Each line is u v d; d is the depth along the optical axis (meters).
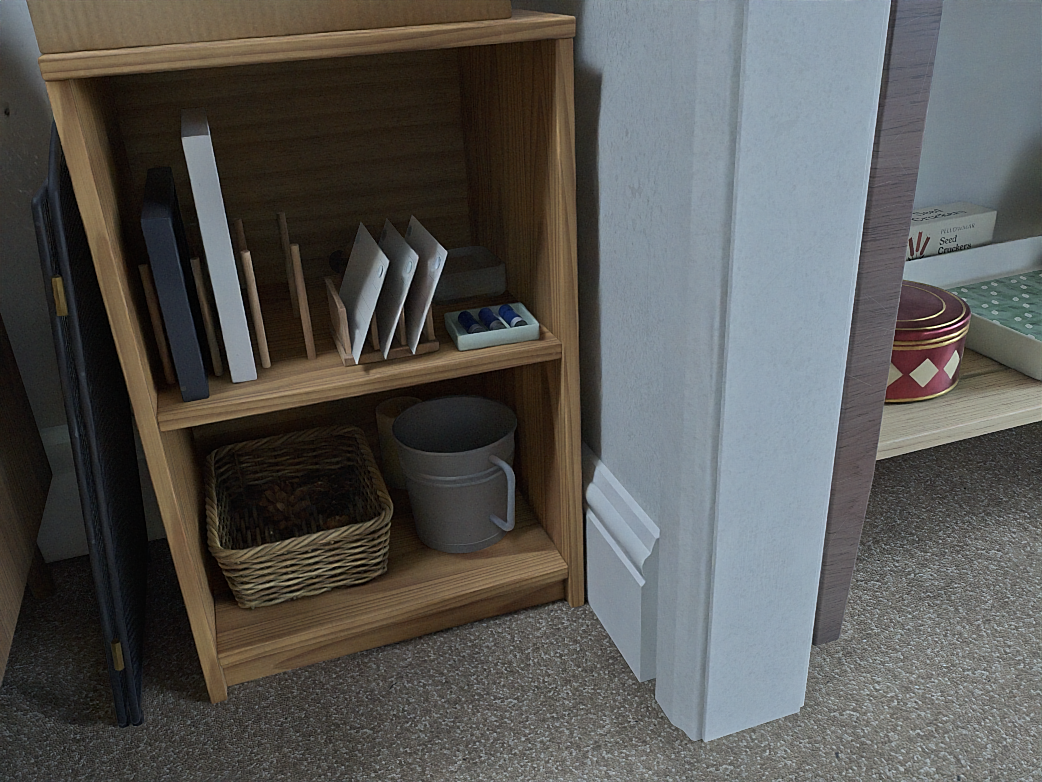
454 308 0.948
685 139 0.612
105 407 0.836
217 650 0.876
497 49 0.874
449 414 1.052
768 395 0.673
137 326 0.748
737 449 0.685
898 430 0.868
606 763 0.800
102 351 0.849
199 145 0.716
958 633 0.926
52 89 0.631
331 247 1.055
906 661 0.894
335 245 1.055
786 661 0.806
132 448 1.052
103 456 0.789
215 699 0.885
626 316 0.805
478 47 0.931
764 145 0.586
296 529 1.041
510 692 0.882
